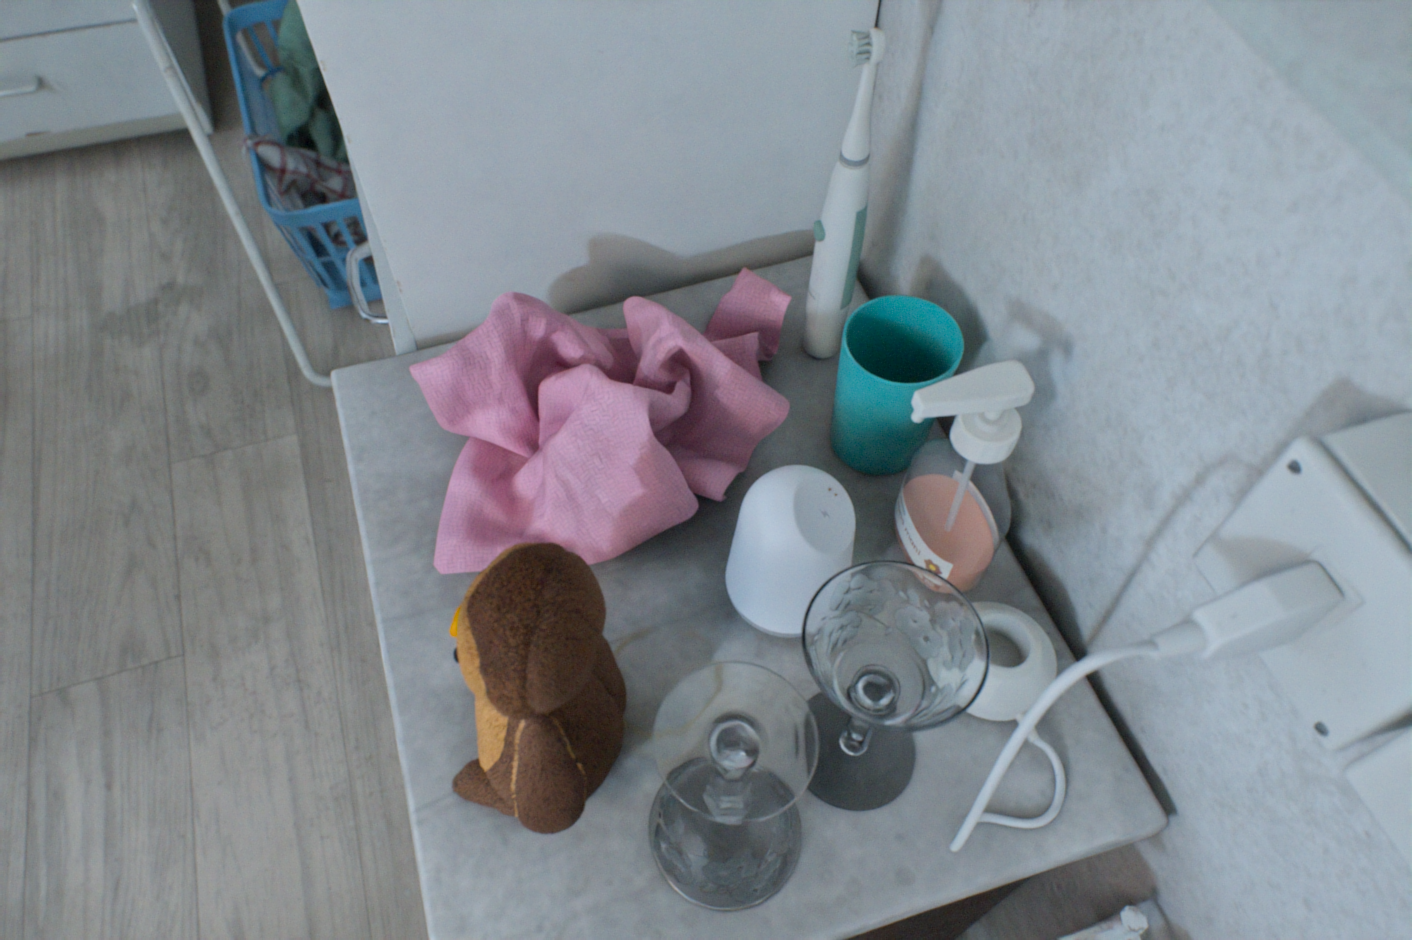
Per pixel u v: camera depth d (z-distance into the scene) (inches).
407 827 54.95
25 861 54.45
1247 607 13.68
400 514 25.50
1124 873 24.99
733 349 26.21
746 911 20.59
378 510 25.56
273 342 72.67
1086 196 19.31
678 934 20.38
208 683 59.34
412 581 24.51
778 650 23.50
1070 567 23.30
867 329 24.68
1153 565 20.31
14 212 79.35
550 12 22.43
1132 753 23.02
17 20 72.92
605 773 21.00
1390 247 13.74
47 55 75.26
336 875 53.75
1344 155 14.03
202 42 90.19
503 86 23.50
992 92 21.40
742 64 25.00
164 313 74.10
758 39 24.58
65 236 78.06
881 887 20.82
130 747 57.47
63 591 62.54
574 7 22.51
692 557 24.79
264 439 68.29
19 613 61.82
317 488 66.23
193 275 76.02
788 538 20.54
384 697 58.74
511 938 20.38
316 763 56.81
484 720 20.07
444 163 24.67
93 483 66.56
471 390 24.35
